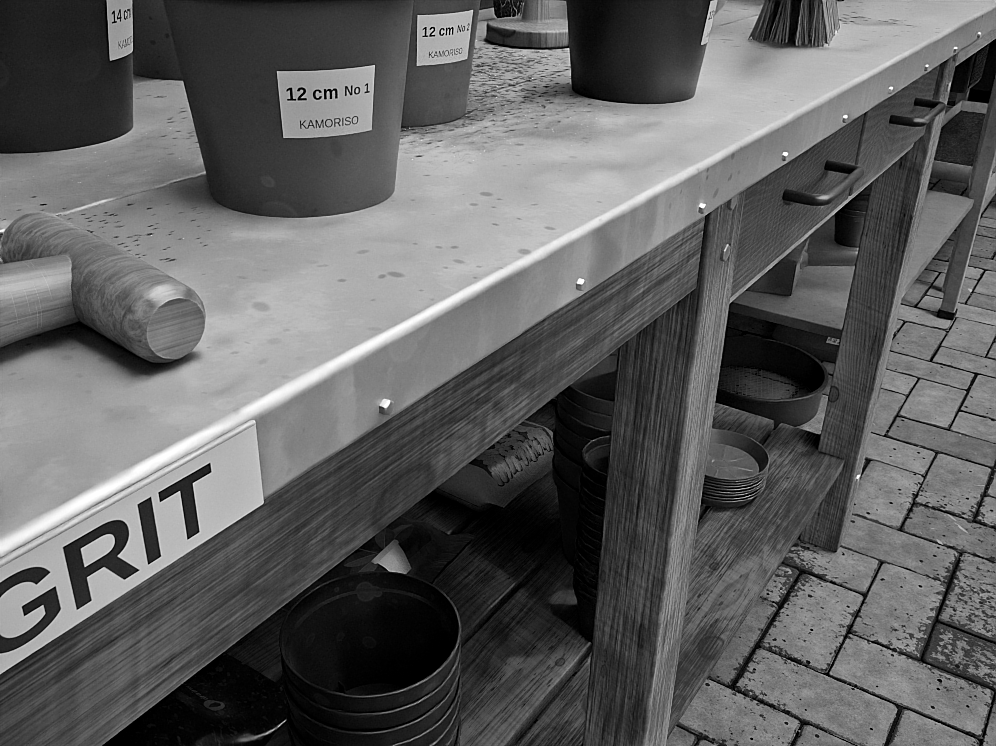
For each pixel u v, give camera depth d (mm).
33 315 311
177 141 556
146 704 351
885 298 1448
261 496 299
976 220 2411
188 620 357
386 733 722
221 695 1008
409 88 584
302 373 310
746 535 1394
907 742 1300
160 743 909
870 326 1476
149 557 267
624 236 478
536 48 859
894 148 1188
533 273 411
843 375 1530
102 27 523
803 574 1608
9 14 488
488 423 508
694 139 589
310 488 397
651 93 669
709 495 1439
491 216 452
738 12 1113
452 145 563
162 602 343
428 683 725
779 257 938
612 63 662
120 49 542
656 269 644
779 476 1532
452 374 378
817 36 903
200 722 940
